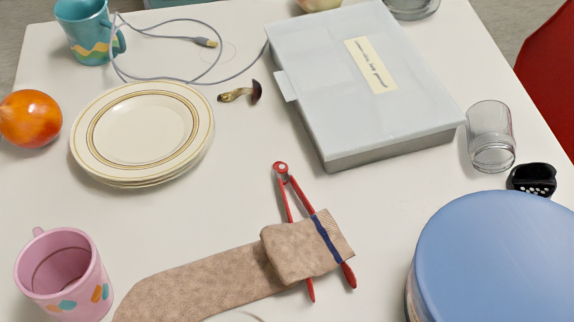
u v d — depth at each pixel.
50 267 0.583
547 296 0.507
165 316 0.586
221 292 0.601
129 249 0.649
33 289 0.552
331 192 0.693
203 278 0.613
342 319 0.587
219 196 0.694
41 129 0.709
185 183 0.708
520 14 2.112
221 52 0.866
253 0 0.957
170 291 0.604
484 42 0.869
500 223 0.558
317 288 0.610
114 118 0.759
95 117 0.748
